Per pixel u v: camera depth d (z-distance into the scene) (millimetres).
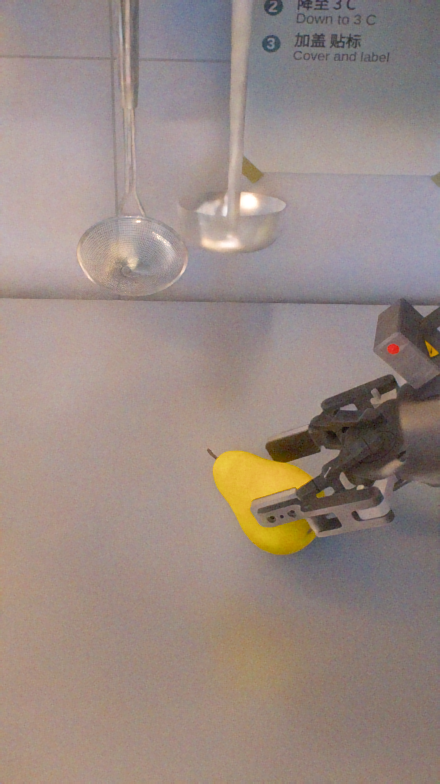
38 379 1127
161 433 1076
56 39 1060
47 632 909
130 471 1040
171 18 1049
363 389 893
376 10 1044
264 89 1091
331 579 956
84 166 1143
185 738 844
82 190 1160
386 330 777
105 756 832
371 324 1204
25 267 1218
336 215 1181
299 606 935
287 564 966
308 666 893
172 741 842
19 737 841
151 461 1049
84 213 1177
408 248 1207
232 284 1234
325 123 1114
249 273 1226
